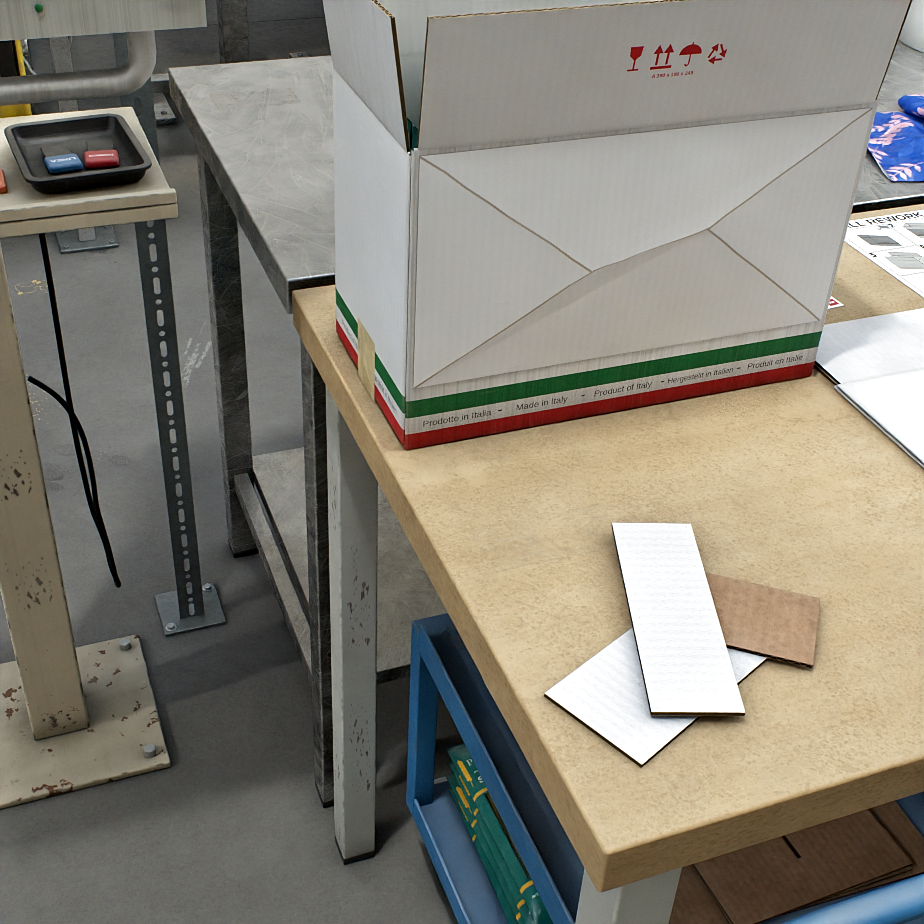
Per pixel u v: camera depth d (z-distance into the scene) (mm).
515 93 875
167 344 1772
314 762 1844
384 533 1995
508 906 1468
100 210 1149
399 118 875
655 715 796
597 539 948
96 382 2642
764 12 903
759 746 788
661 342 1060
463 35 831
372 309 1038
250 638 2046
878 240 1390
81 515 2283
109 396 2601
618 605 889
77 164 1208
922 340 1199
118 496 2333
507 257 953
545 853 1195
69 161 1210
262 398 2619
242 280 3031
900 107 1728
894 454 1055
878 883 1179
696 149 961
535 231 948
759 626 867
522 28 843
